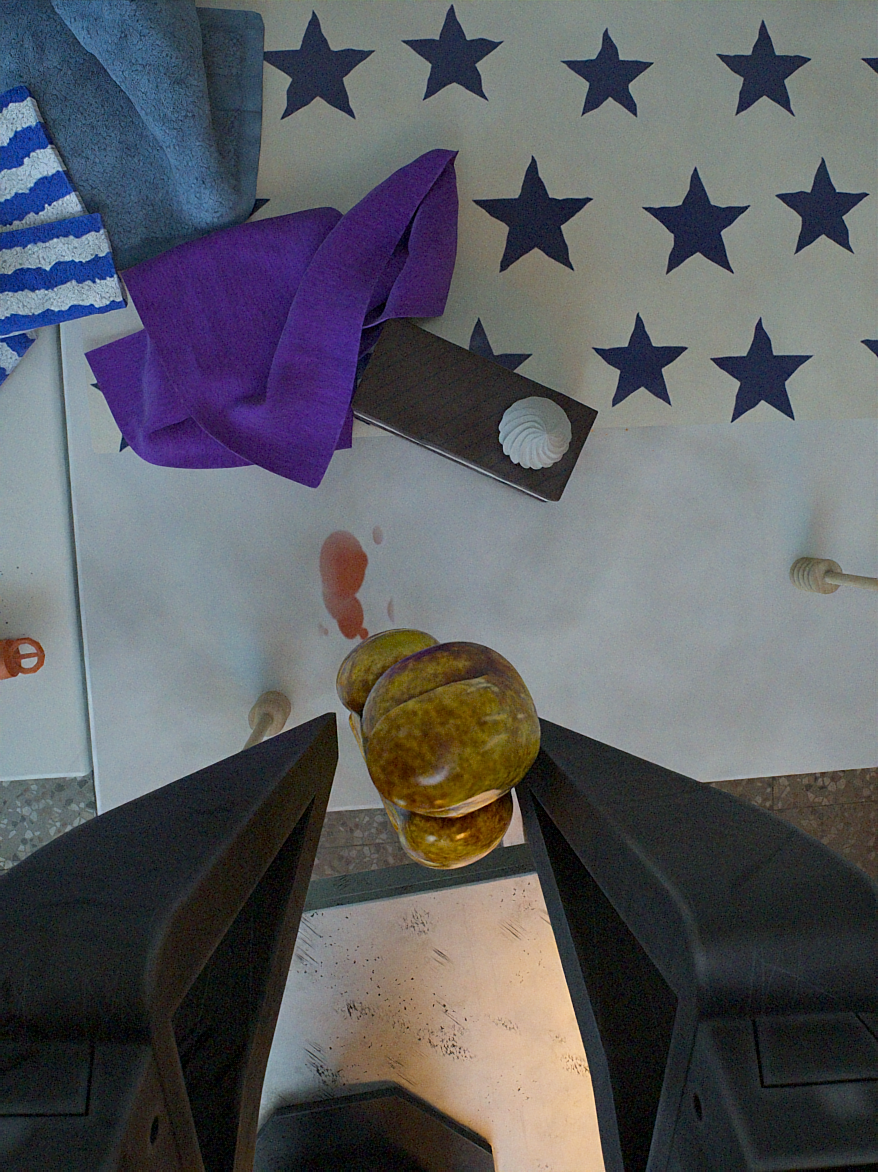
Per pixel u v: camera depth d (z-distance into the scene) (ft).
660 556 1.499
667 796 0.308
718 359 1.480
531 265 1.441
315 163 1.397
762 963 0.216
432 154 1.363
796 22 1.454
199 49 1.265
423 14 1.397
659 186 1.452
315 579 1.447
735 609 1.518
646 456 1.485
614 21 1.426
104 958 0.212
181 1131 0.232
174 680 1.437
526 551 1.477
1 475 1.449
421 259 1.309
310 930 1.718
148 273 1.324
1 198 1.313
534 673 1.493
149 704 1.436
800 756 1.548
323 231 1.351
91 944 0.214
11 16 1.256
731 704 1.529
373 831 4.427
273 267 1.360
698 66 1.444
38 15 1.256
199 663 1.439
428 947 1.742
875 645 1.547
